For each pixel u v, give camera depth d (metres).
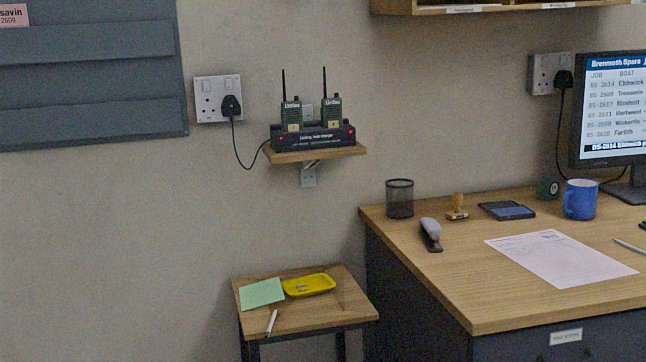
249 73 1.711
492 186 1.986
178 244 1.788
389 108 1.834
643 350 1.337
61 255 1.717
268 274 1.833
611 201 1.831
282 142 1.636
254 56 1.702
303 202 1.846
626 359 1.332
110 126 1.636
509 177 1.992
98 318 1.789
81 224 1.708
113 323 1.803
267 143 1.774
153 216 1.750
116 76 1.620
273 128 1.685
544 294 1.289
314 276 1.766
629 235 1.575
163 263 1.792
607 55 1.733
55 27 1.543
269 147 1.712
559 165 2.025
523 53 1.891
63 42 1.557
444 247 1.550
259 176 1.793
